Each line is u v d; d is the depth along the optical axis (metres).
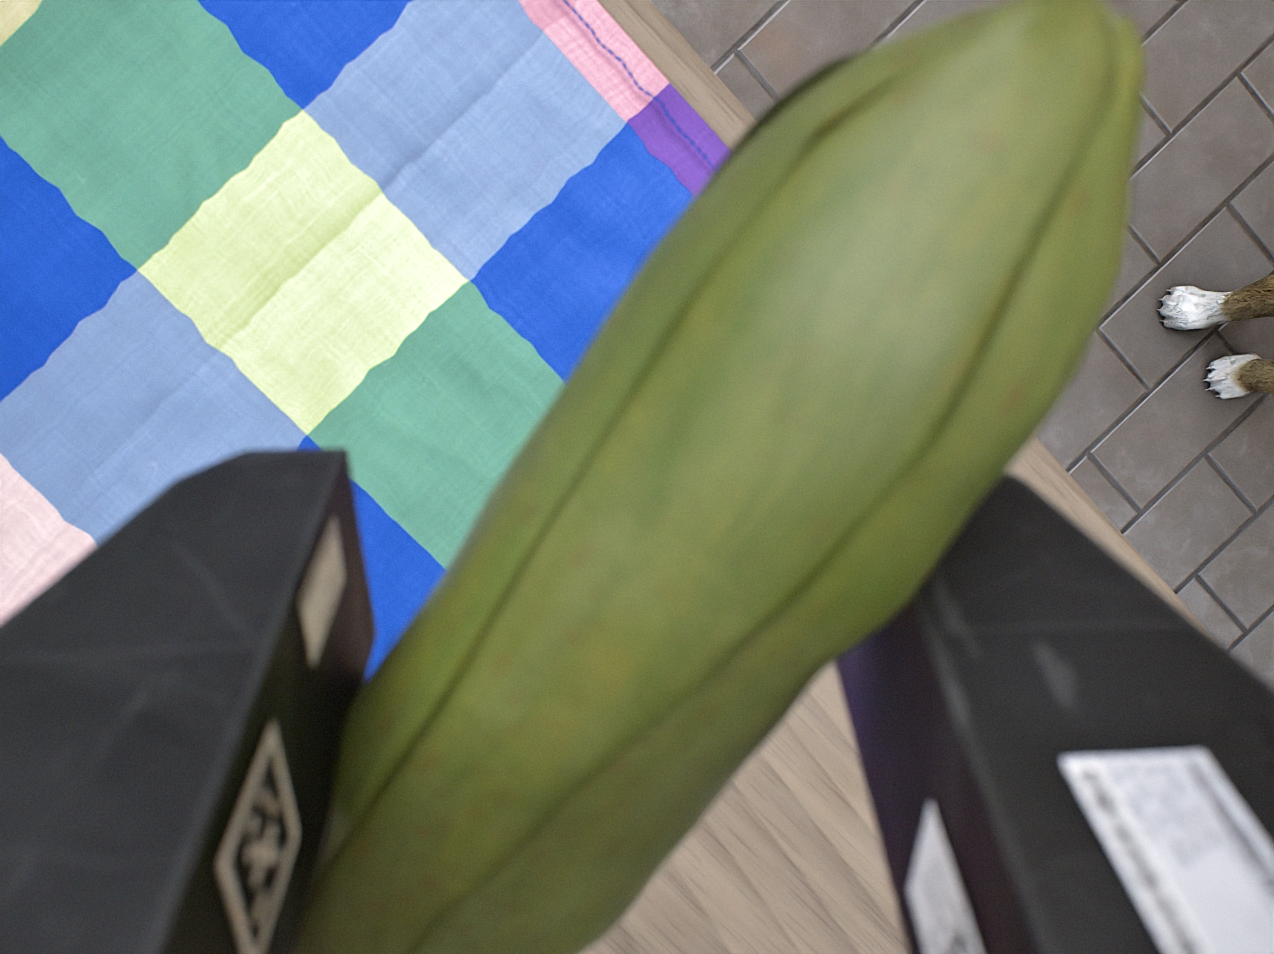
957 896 0.074
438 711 0.090
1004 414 0.071
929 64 0.069
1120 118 0.068
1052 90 0.066
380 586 0.332
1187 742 0.073
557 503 0.081
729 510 0.073
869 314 0.067
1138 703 0.076
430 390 0.327
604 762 0.086
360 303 0.322
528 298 0.326
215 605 0.084
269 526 0.092
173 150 0.311
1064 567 0.089
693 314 0.074
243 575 0.087
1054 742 0.073
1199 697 0.077
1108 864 0.065
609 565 0.078
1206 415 1.203
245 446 0.323
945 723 0.077
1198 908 0.063
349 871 0.097
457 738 0.088
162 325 0.316
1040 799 0.069
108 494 0.320
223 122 0.312
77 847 0.065
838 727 0.353
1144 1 1.144
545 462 0.084
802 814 0.355
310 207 0.317
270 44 0.311
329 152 0.316
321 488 0.097
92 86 0.307
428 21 0.315
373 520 0.329
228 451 0.322
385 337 0.324
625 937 0.354
